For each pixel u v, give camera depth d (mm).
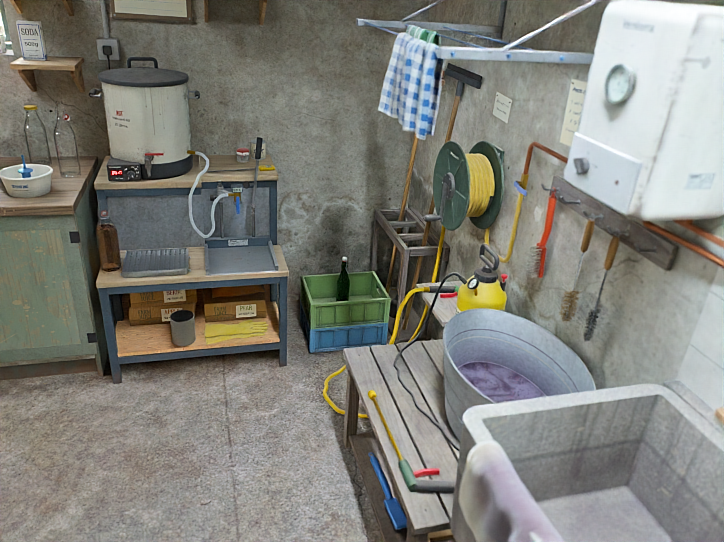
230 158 2902
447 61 2726
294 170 3096
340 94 2976
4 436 2291
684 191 1228
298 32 2790
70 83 2638
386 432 1826
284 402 2579
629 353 1653
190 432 2378
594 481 1490
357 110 3037
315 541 1964
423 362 2171
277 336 2756
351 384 2212
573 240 1873
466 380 1654
